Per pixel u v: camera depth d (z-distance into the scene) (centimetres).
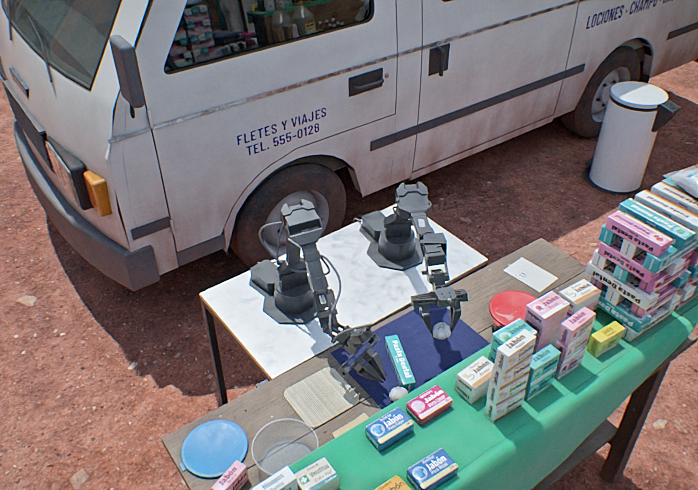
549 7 351.0
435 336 180.6
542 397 161.1
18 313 321.7
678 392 281.1
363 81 299.1
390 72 306.6
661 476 249.7
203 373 290.8
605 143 389.3
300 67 276.6
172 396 281.0
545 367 156.3
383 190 405.4
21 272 346.0
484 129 371.1
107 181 253.5
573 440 166.3
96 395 281.4
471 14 320.3
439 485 141.5
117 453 258.9
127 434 266.0
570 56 382.8
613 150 386.3
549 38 363.0
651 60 441.5
